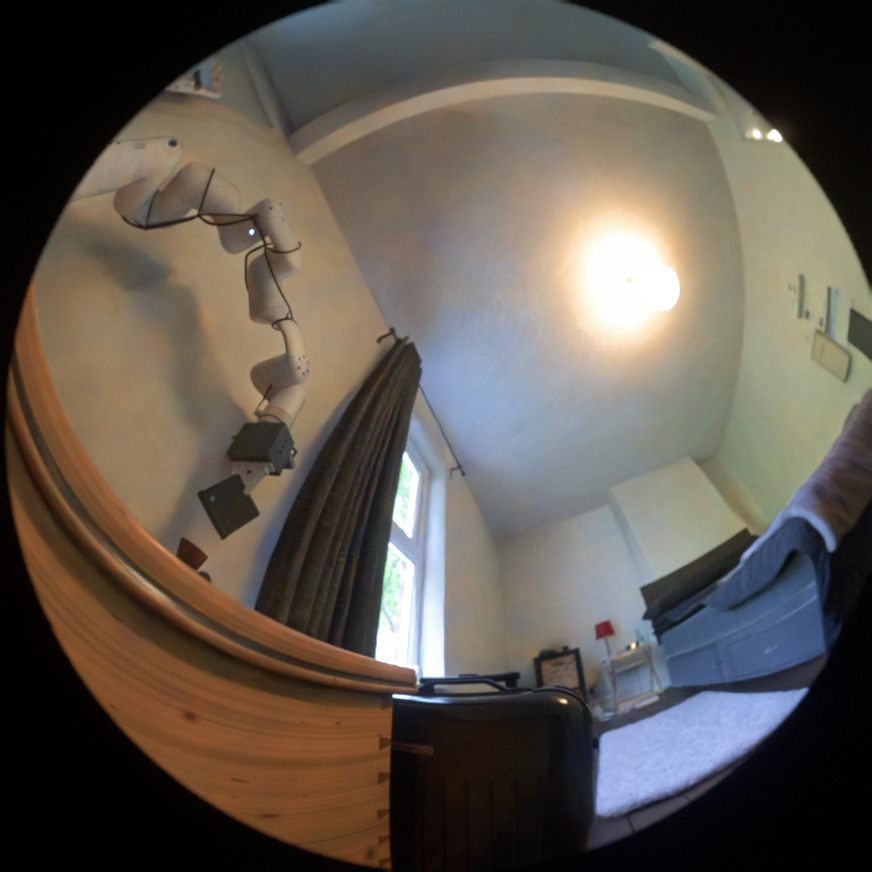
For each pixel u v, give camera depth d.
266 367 0.465
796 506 0.264
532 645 2.097
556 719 0.133
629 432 2.380
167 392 0.328
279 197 0.756
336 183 1.176
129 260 0.183
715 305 1.508
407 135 0.995
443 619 1.186
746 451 1.960
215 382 0.460
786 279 0.677
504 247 1.494
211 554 0.340
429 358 1.974
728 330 1.620
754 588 0.381
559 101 0.725
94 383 0.153
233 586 0.355
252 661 0.081
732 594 0.519
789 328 0.877
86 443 0.133
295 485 0.645
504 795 0.069
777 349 1.135
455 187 1.251
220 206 0.257
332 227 1.282
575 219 1.329
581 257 1.490
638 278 1.362
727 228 1.011
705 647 0.651
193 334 0.402
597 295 1.644
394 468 0.943
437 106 0.836
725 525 1.695
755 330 1.385
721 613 0.607
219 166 0.366
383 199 1.286
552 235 1.419
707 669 0.551
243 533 0.435
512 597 2.643
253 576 0.413
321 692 0.119
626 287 1.578
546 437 2.409
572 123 0.844
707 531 1.796
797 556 0.232
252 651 0.085
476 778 0.095
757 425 1.699
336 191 1.214
